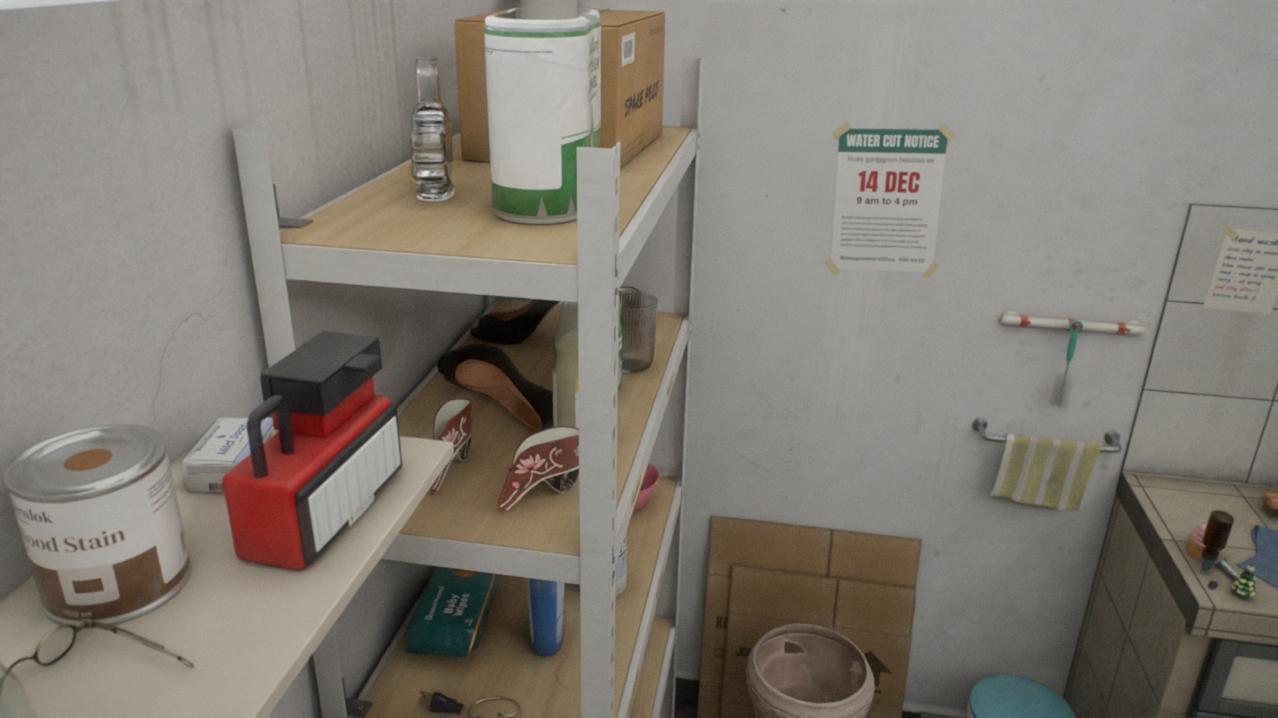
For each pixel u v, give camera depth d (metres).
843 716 1.862
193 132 0.913
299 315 1.143
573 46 1.008
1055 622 2.215
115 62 0.802
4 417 0.718
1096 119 1.772
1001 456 2.075
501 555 1.106
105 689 0.643
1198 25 1.680
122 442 0.727
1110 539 2.062
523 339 1.651
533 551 1.096
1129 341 1.924
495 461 1.279
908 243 1.927
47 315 0.751
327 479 0.767
